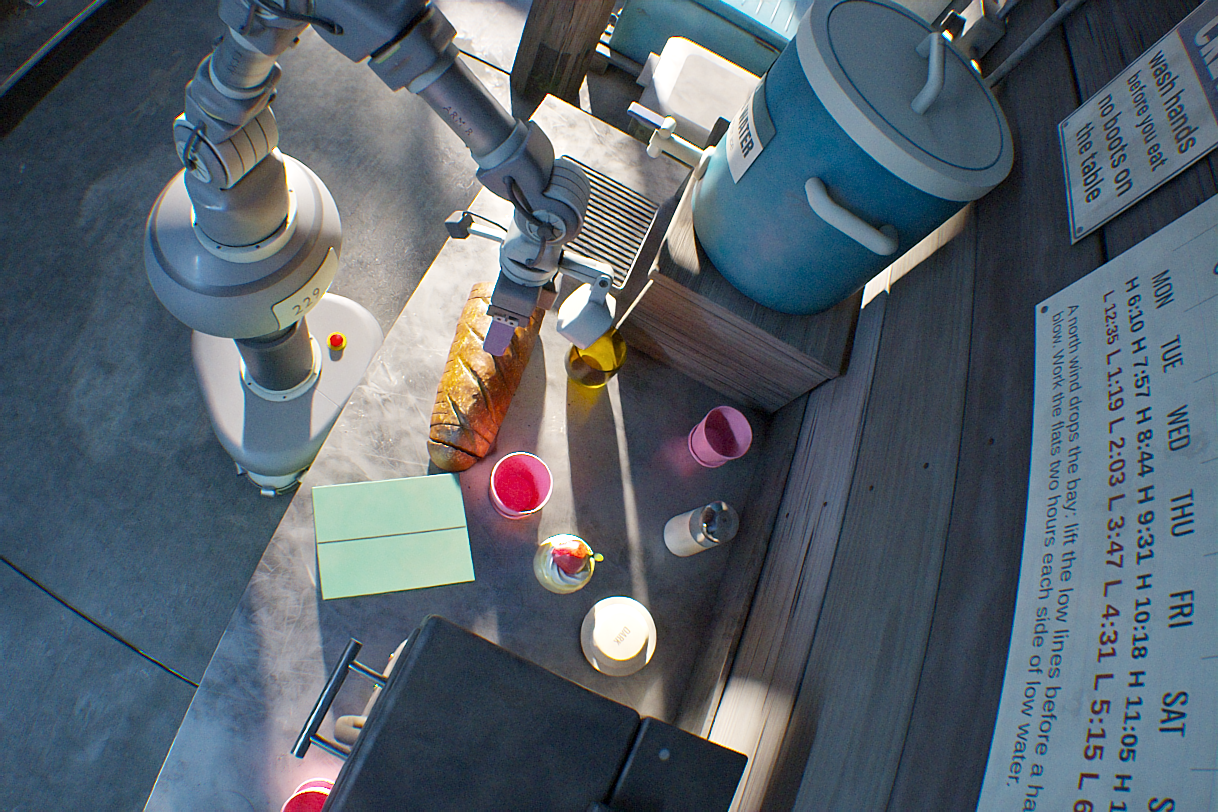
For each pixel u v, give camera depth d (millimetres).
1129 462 401
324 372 1503
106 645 1318
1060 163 631
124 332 1595
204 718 671
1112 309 476
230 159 721
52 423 1443
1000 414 575
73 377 1503
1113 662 339
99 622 1331
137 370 1576
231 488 1568
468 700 467
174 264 875
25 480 1368
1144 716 298
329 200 1032
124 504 1452
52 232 1600
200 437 1582
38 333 1499
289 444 1418
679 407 1037
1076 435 464
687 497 987
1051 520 451
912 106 634
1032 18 804
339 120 2054
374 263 1920
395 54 501
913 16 725
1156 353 413
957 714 449
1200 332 377
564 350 1008
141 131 1804
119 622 1350
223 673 699
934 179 615
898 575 610
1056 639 393
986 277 693
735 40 2221
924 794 432
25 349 1471
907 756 472
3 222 1548
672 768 494
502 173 603
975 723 427
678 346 998
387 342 922
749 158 755
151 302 1650
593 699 497
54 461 1415
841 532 759
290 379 1401
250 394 1425
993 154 662
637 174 1180
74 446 1448
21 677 1202
